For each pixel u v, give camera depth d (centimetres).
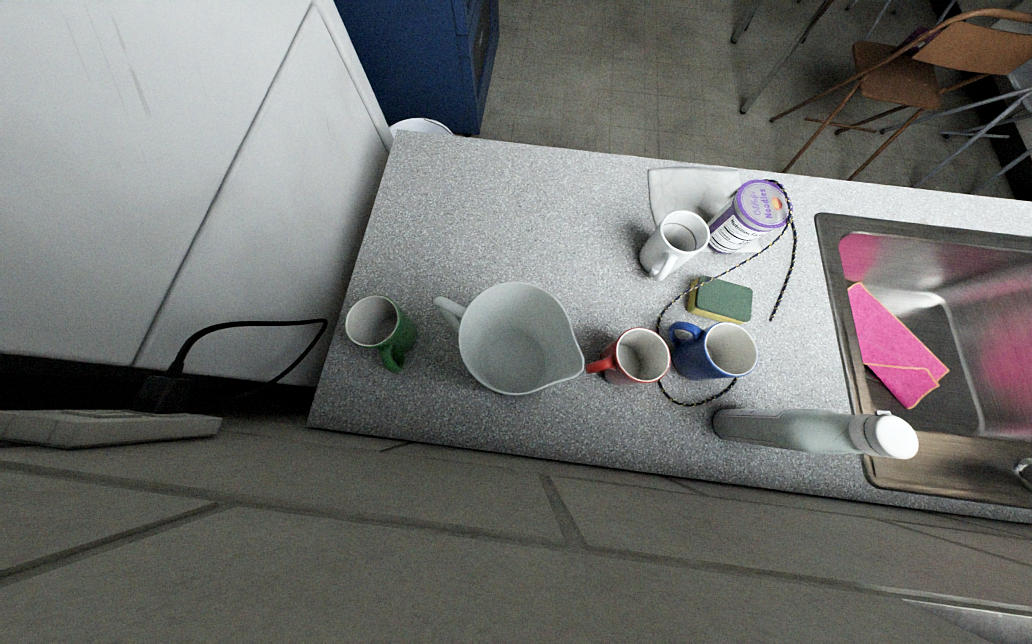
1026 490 46.3
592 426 48.1
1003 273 64.5
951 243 59.3
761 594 14.5
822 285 56.1
